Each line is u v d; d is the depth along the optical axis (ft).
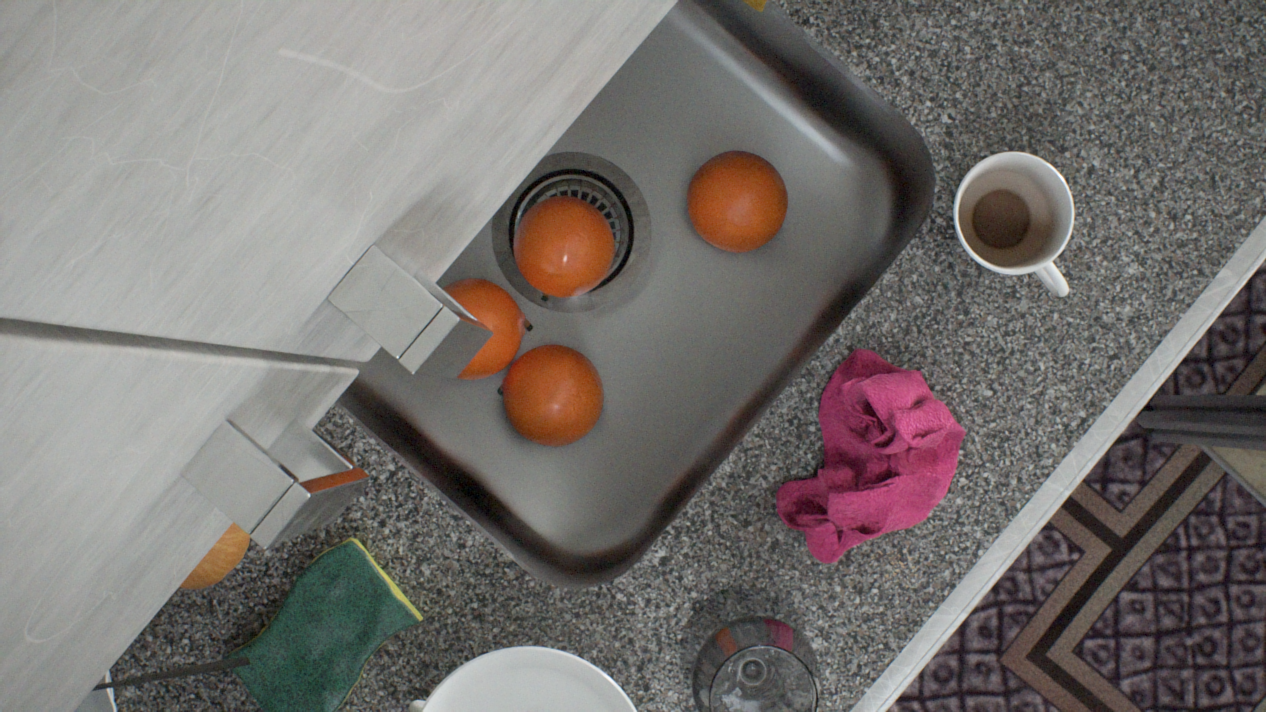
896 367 4.588
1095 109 4.650
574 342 5.299
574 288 5.123
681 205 5.305
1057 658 7.558
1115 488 7.568
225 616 4.631
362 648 4.547
